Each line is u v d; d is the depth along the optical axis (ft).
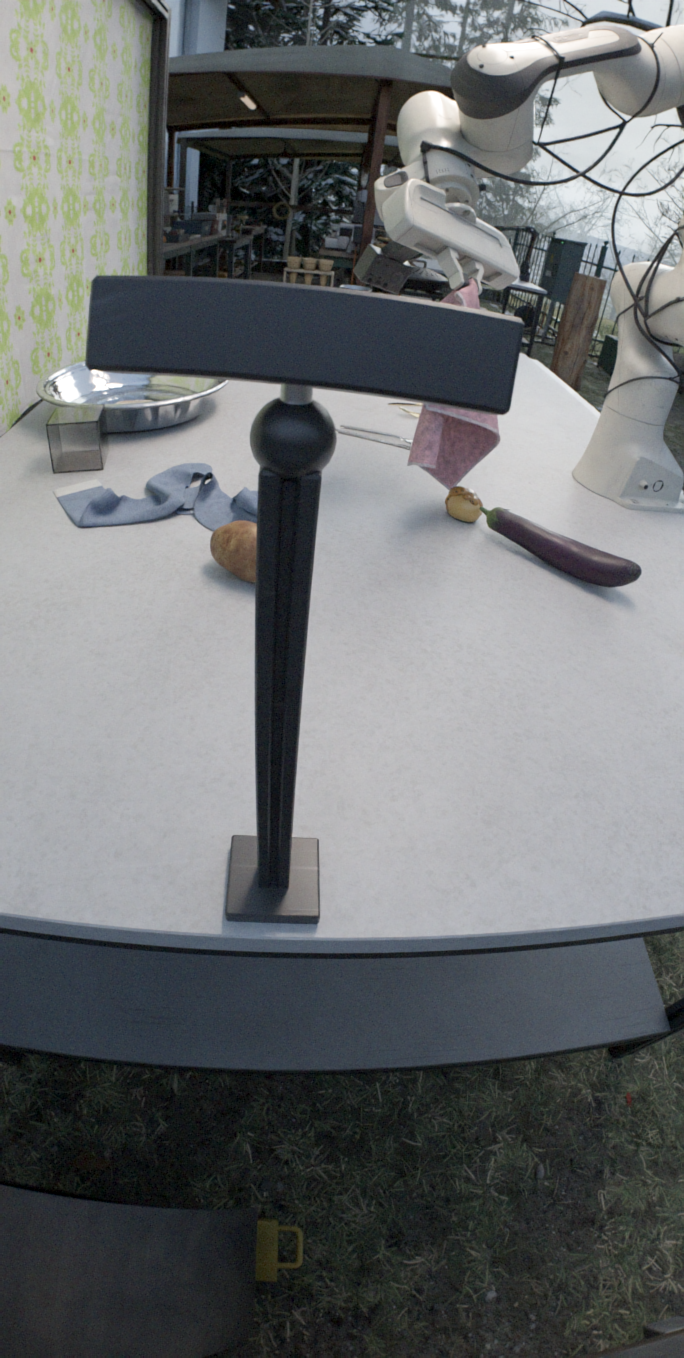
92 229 3.563
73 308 3.563
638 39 1.589
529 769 1.559
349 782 1.461
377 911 1.208
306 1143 2.704
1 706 1.477
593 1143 2.773
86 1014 2.459
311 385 0.504
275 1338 1.890
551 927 1.212
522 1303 2.081
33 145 2.416
